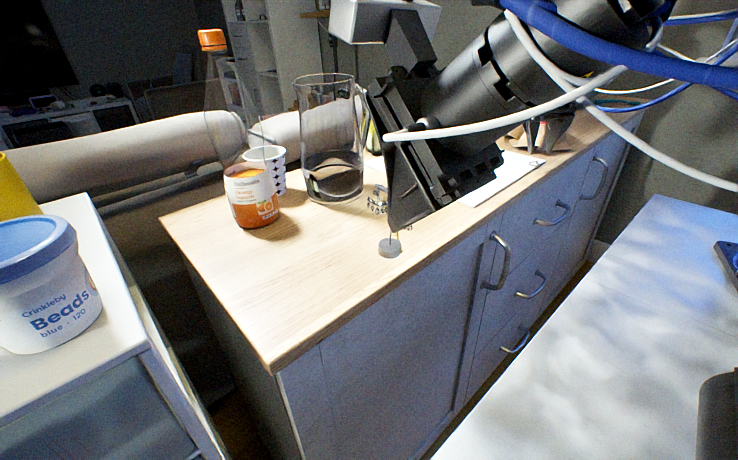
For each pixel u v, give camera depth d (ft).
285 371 1.242
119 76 12.467
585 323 1.354
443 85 0.655
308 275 1.481
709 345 1.244
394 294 1.573
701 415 0.685
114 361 0.856
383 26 0.737
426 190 0.753
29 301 0.792
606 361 1.207
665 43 3.892
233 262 1.584
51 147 1.779
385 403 2.046
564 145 2.671
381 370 1.839
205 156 2.265
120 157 1.903
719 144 3.885
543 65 0.505
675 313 1.377
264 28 8.498
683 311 1.384
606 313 1.392
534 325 4.432
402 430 2.441
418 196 0.849
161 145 2.021
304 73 8.396
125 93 12.772
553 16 0.460
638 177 4.589
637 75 4.185
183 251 1.683
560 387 1.132
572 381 1.148
